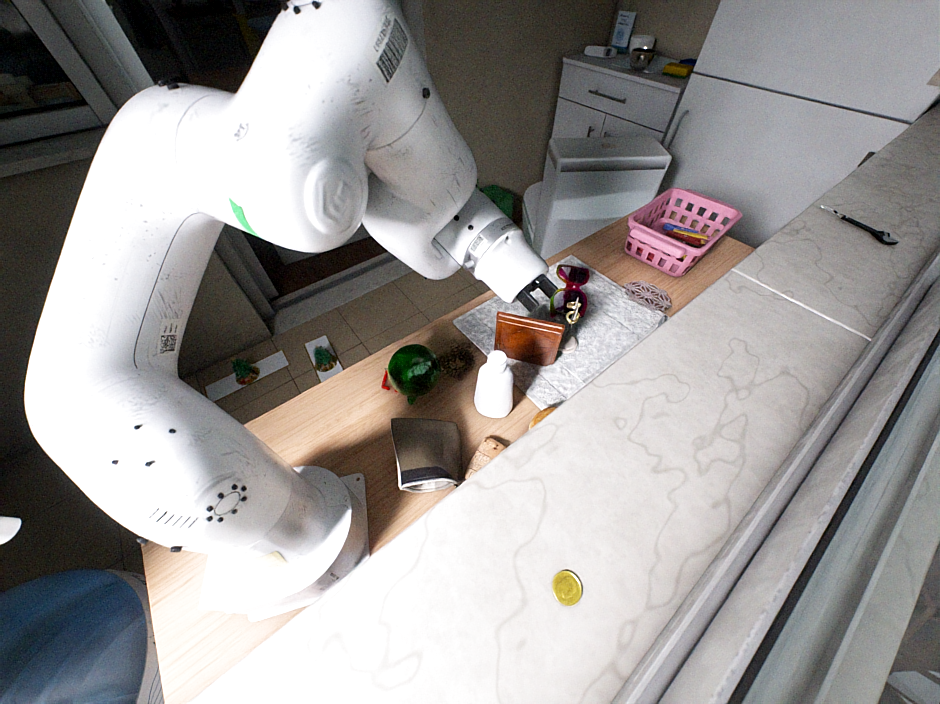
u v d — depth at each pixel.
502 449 0.471
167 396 0.229
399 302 1.813
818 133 1.075
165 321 0.266
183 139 0.190
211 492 0.204
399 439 0.430
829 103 1.041
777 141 1.158
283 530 0.283
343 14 0.178
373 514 0.435
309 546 0.331
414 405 0.532
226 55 3.417
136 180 0.217
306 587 0.328
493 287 0.397
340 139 0.193
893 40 0.893
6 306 1.031
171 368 0.276
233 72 1.749
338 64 0.179
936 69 0.864
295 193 0.181
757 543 0.272
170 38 3.360
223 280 1.366
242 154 0.175
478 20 1.359
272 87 0.175
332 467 0.472
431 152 0.263
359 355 1.595
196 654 0.352
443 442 0.456
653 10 1.613
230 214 0.200
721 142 1.279
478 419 0.516
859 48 0.940
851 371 0.377
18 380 1.158
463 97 1.517
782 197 1.217
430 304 1.803
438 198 0.307
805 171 1.139
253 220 0.191
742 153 1.246
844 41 0.954
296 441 0.496
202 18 3.178
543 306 0.660
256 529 0.254
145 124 0.201
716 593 0.252
